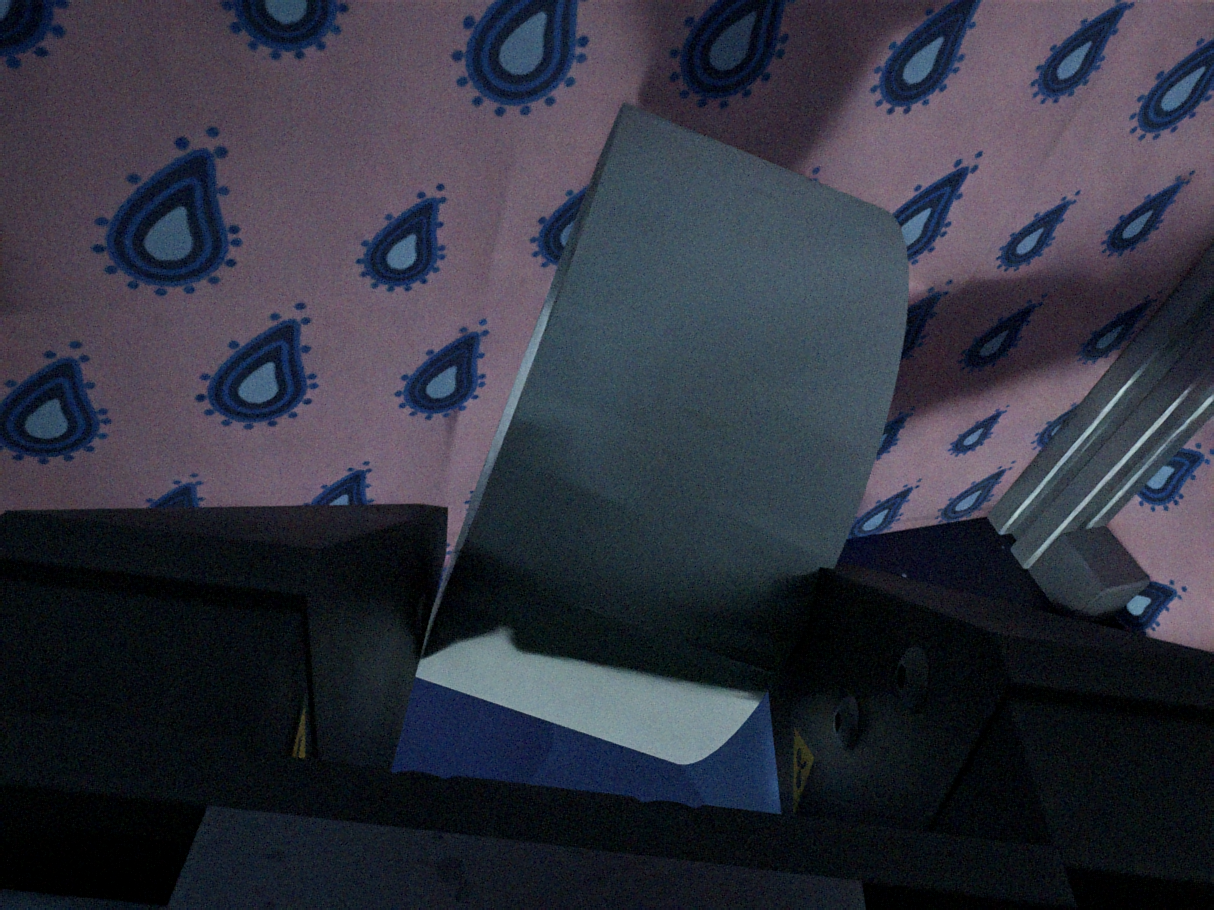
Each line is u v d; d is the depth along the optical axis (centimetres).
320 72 26.4
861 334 14.4
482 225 31.9
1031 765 7.6
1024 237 42.1
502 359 36.8
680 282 14.0
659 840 6.4
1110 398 53.0
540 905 5.9
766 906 6.1
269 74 26.0
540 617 14.5
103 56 24.3
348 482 39.0
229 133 26.8
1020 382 51.0
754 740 47.2
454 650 15.3
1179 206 44.3
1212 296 48.1
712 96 31.3
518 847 6.2
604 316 13.6
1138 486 55.8
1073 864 7.0
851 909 6.2
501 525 13.8
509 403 22.5
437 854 6.1
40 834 6.5
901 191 37.4
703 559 14.0
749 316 14.1
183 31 24.5
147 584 7.8
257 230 29.3
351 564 9.4
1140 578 56.0
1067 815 7.3
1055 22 33.9
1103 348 51.3
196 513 9.9
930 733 9.4
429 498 41.5
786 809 14.1
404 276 32.4
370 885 5.9
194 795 6.2
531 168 31.0
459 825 6.3
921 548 58.5
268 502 38.3
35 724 6.5
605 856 6.2
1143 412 51.4
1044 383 51.9
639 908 6.0
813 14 30.3
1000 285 44.1
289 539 8.6
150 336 30.8
